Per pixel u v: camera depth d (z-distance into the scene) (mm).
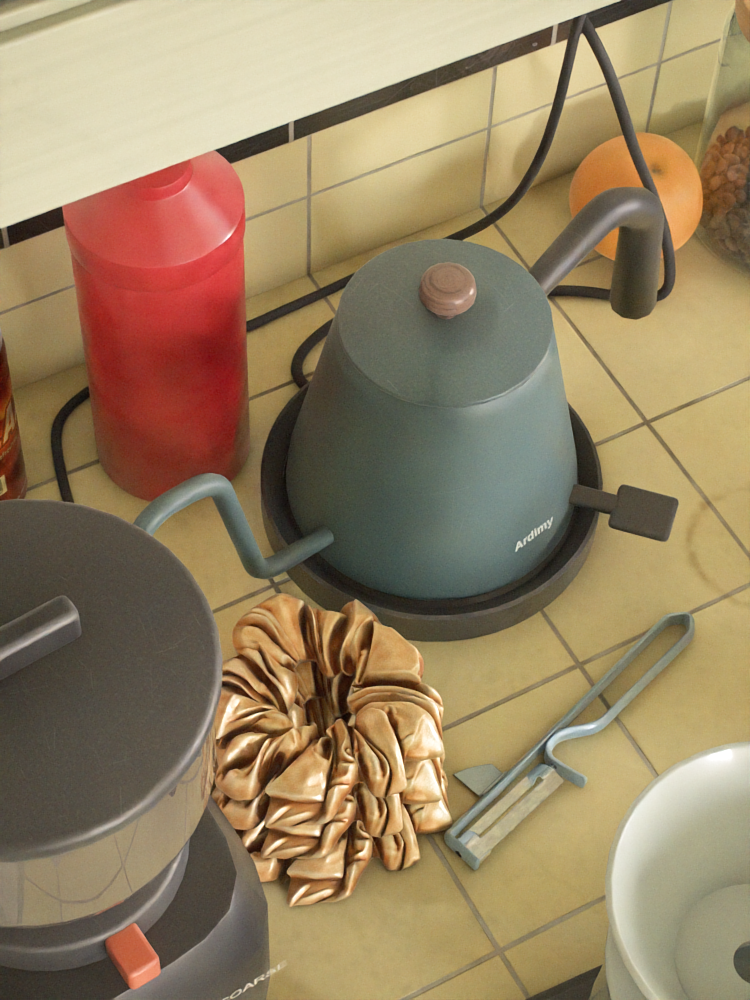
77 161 521
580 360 1135
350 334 955
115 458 1058
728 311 1157
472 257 981
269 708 935
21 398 1111
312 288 1159
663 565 1062
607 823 981
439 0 541
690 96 1215
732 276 1171
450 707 1013
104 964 720
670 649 1023
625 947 735
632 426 1111
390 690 935
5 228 1013
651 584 1056
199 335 971
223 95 528
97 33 492
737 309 1158
